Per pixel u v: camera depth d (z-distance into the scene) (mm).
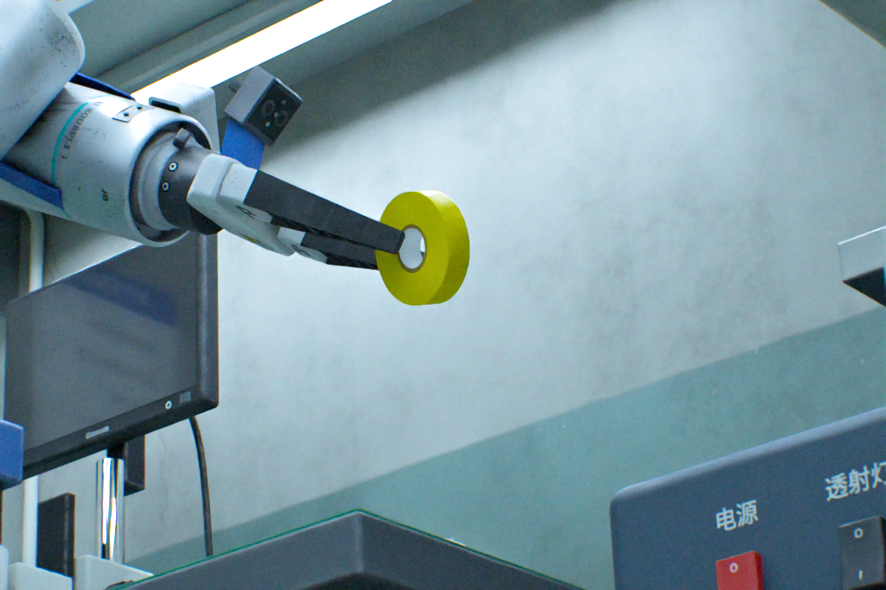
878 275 1181
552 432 2060
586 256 2092
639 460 1994
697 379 1981
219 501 2289
